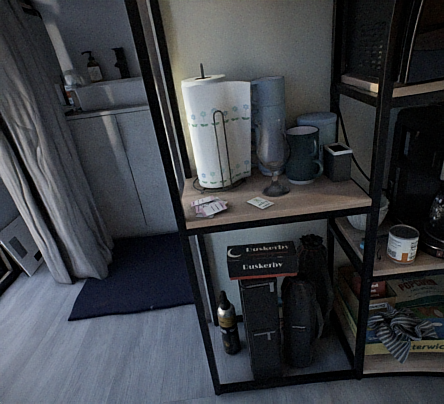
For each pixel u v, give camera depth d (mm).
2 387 1194
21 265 1718
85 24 1819
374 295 1057
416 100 630
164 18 812
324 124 838
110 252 1728
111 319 1392
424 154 794
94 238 1579
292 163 816
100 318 1406
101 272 1617
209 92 751
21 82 1249
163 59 832
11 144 1367
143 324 1343
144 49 570
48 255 1558
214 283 1215
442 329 994
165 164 669
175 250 1786
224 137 807
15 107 1258
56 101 1467
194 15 812
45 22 1813
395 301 1030
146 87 599
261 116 839
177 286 1510
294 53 861
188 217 758
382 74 611
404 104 632
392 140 983
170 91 868
